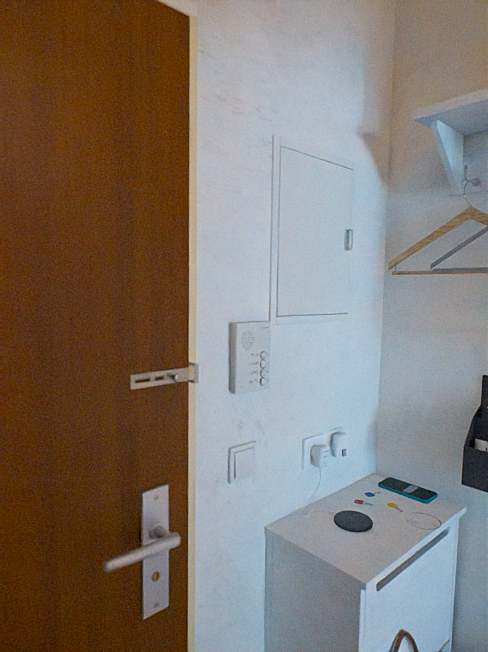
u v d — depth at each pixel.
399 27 1.299
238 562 1.046
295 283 1.093
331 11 1.116
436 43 1.224
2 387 0.650
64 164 0.684
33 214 0.660
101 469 0.765
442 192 1.233
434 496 1.248
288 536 1.051
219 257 0.937
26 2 0.632
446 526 1.131
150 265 0.797
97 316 0.739
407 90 1.291
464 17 1.169
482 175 1.141
